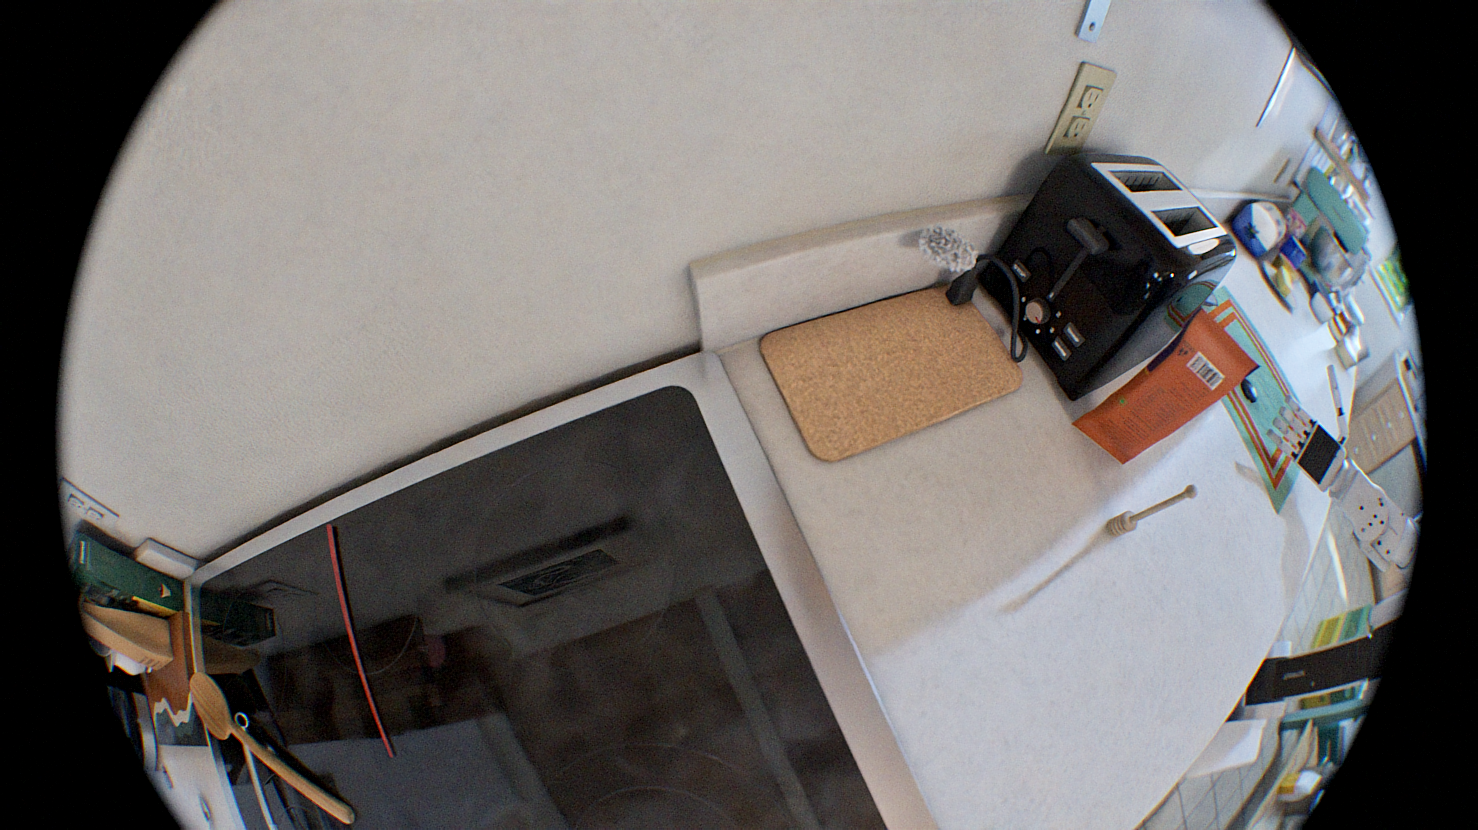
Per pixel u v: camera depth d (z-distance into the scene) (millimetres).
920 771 270
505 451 372
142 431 158
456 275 261
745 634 310
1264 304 525
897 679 303
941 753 275
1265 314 510
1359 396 1113
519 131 200
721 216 316
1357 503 213
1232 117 330
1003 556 341
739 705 288
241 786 187
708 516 349
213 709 210
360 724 258
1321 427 292
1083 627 310
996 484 370
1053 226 337
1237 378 216
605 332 376
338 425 309
